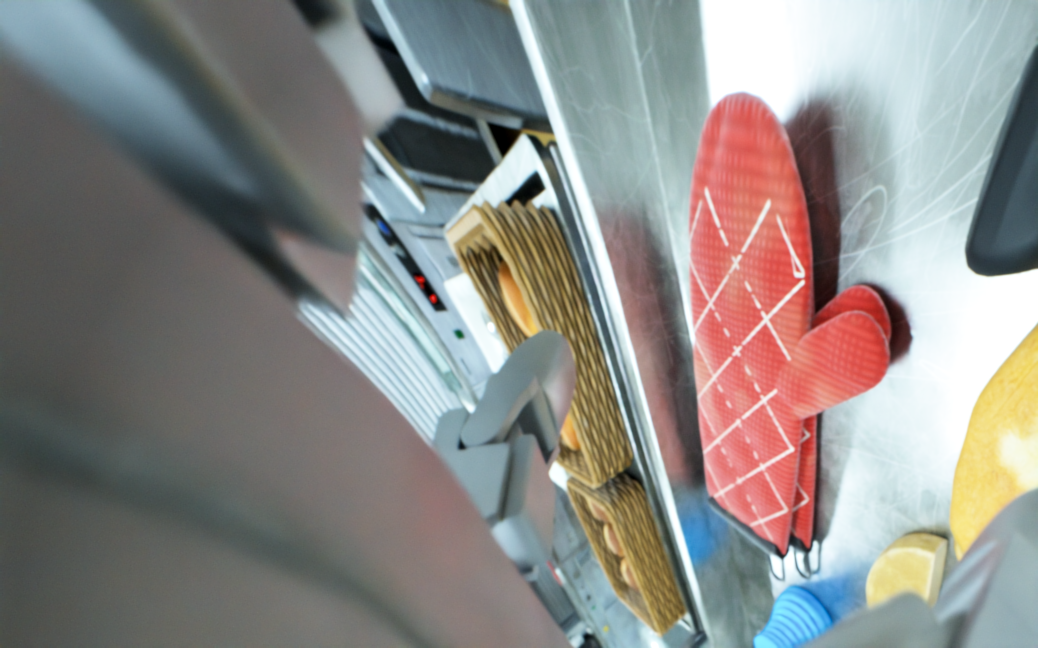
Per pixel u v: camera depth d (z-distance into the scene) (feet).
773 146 0.564
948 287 0.593
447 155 4.742
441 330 4.987
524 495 0.235
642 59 0.783
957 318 0.613
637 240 0.891
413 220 1.774
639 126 0.813
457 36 0.861
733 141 0.597
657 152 0.844
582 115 0.750
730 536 1.858
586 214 0.818
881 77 0.540
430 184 4.712
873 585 1.190
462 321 5.090
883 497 1.059
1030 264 0.410
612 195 0.816
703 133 0.636
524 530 0.246
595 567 9.735
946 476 0.861
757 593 2.011
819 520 1.330
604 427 1.574
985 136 0.498
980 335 0.603
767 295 0.732
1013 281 0.534
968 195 0.524
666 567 2.274
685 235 0.916
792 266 0.656
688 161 0.798
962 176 0.521
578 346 1.299
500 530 0.237
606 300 1.217
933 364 0.706
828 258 0.708
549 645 0.181
